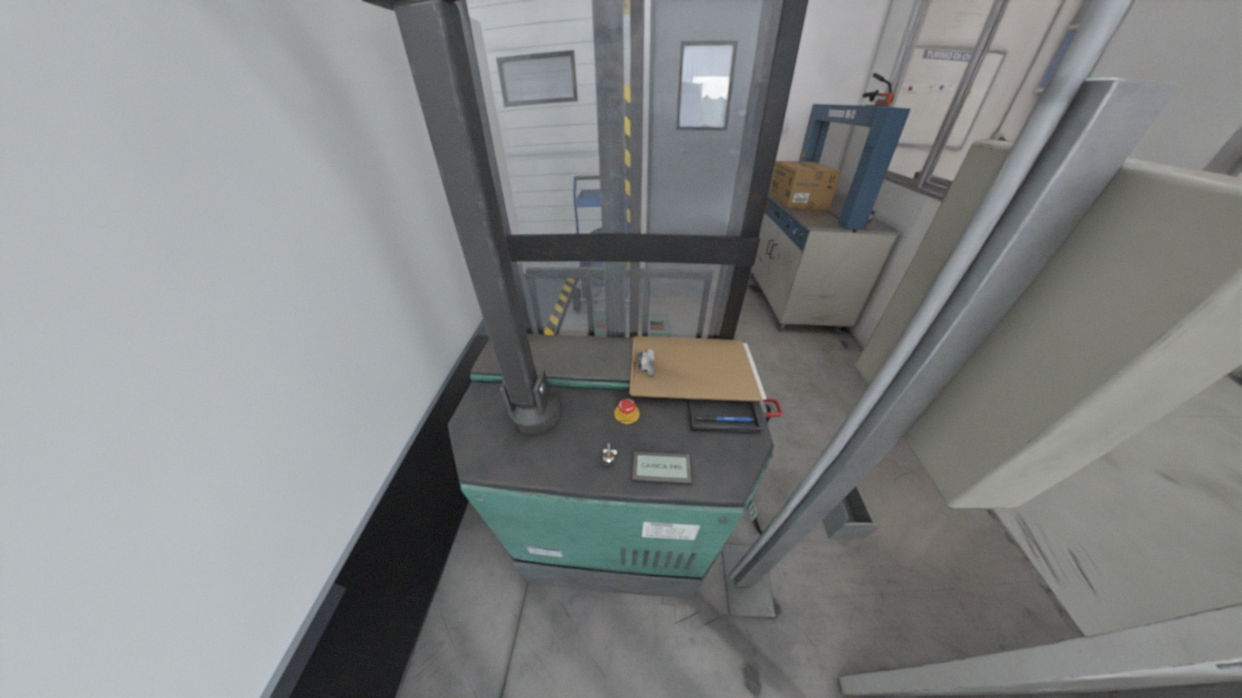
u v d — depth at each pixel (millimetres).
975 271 308
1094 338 239
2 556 201
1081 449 280
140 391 295
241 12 362
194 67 322
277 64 417
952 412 384
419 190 786
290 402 471
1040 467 305
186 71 315
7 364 209
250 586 395
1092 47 189
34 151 216
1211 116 590
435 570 957
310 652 769
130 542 280
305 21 450
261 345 426
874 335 548
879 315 1905
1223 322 176
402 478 1217
